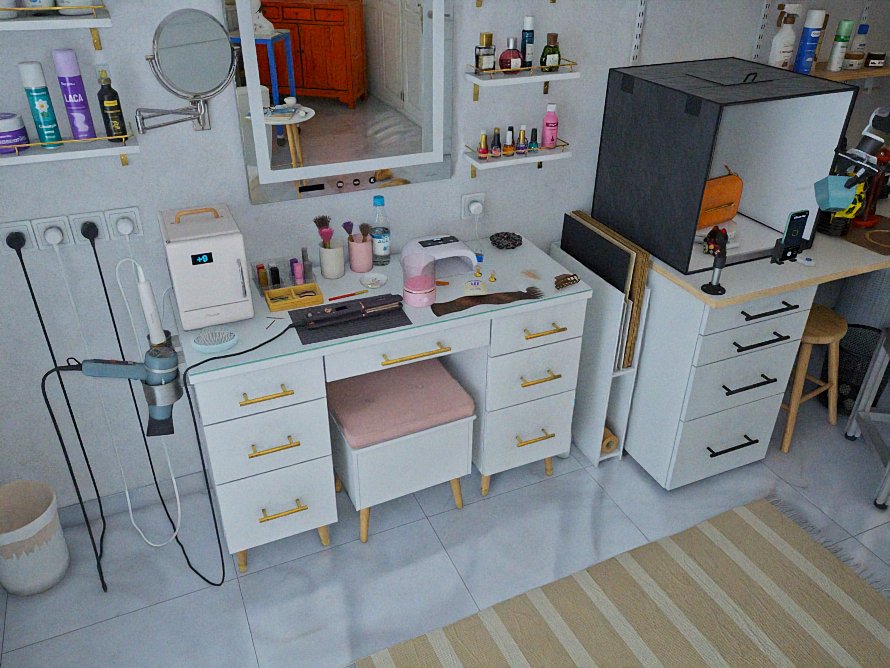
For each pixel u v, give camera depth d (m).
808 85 2.110
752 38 2.519
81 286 1.989
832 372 2.708
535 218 2.506
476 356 2.200
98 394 2.117
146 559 2.214
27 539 1.992
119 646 1.960
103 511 2.348
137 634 1.991
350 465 2.112
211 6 1.795
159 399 1.782
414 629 2.010
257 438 1.908
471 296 2.079
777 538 2.308
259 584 2.136
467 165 2.298
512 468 2.581
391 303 1.975
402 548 2.258
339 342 1.860
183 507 2.402
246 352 1.807
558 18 2.186
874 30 2.732
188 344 1.842
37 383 2.069
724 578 2.168
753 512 2.404
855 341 3.088
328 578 2.156
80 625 2.015
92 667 1.907
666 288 2.234
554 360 2.224
